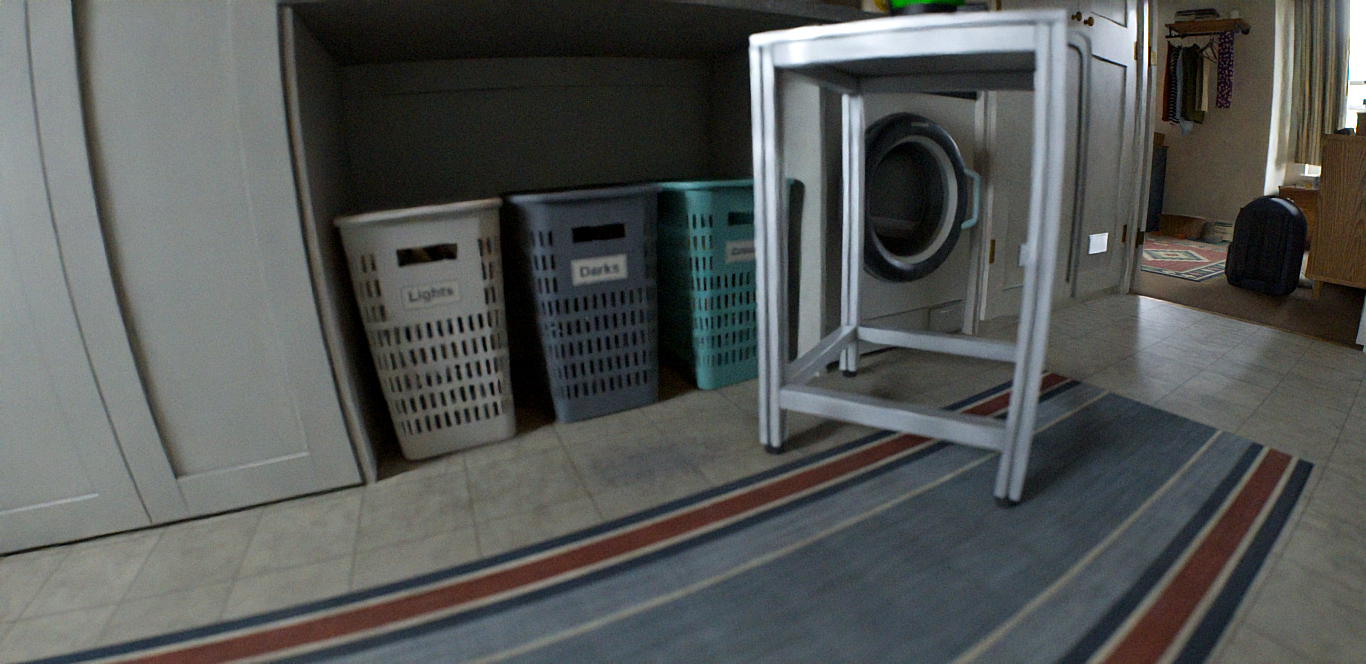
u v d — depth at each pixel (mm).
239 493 827
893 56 751
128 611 566
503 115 1441
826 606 670
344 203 1116
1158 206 4251
